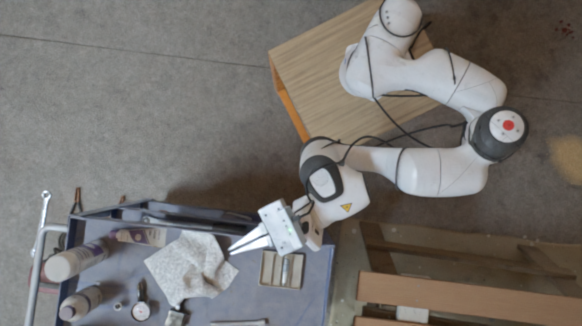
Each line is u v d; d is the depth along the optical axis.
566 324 1.517
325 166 1.101
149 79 2.296
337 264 2.279
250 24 2.301
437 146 2.291
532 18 2.302
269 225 1.209
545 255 2.189
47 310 2.276
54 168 2.288
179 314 1.411
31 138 2.291
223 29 2.300
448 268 2.279
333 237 2.283
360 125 1.542
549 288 2.278
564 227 2.284
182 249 1.417
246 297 1.442
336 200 1.142
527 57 2.298
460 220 2.284
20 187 2.287
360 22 1.548
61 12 2.302
